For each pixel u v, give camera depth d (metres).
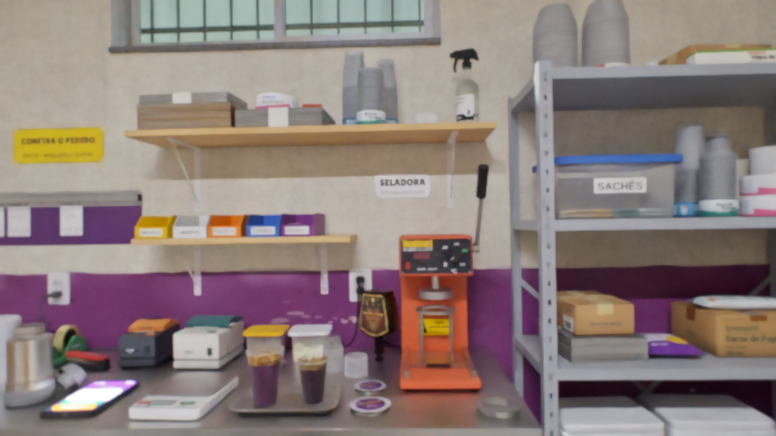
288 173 1.643
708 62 1.250
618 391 1.600
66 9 1.674
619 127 1.606
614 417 1.331
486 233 1.619
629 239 1.602
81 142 1.667
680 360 1.284
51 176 1.671
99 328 1.661
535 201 1.614
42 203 1.668
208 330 1.428
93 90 1.668
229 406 1.110
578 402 1.444
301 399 1.142
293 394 1.176
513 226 1.567
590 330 1.293
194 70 1.657
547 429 1.222
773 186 1.298
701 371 1.213
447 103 1.626
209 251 1.651
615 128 1.607
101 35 1.669
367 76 1.417
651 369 1.218
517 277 1.602
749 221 1.212
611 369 1.221
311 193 1.640
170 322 1.524
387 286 1.628
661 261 1.598
